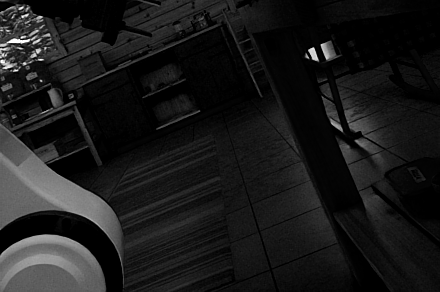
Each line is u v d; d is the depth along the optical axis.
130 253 2.193
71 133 5.675
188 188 2.818
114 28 0.848
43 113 5.201
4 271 0.443
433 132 2.083
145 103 5.317
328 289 1.313
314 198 1.938
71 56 5.606
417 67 2.470
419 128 2.200
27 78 5.323
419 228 1.026
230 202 2.306
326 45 2.749
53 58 5.597
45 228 0.470
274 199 2.108
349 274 1.339
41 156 5.473
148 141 5.252
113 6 0.838
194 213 2.352
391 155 2.032
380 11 0.379
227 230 1.990
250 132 3.587
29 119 5.212
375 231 1.062
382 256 0.960
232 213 2.157
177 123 5.224
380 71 3.737
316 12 0.568
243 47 5.516
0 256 0.445
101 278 0.454
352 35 1.324
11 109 5.095
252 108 4.539
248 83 5.545
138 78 5.581
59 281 0.439
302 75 1.220
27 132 5.106
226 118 4.609
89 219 0.490
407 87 2.751
